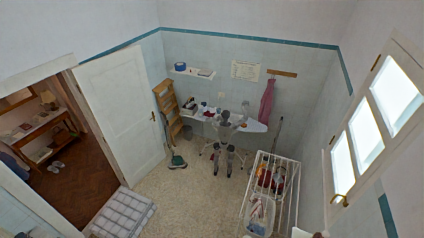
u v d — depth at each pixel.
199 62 2.979
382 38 1.129
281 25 2.227
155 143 3.210
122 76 2.239
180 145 3.820
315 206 1.544
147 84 2.595
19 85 1.472
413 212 0.607
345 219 1.023
